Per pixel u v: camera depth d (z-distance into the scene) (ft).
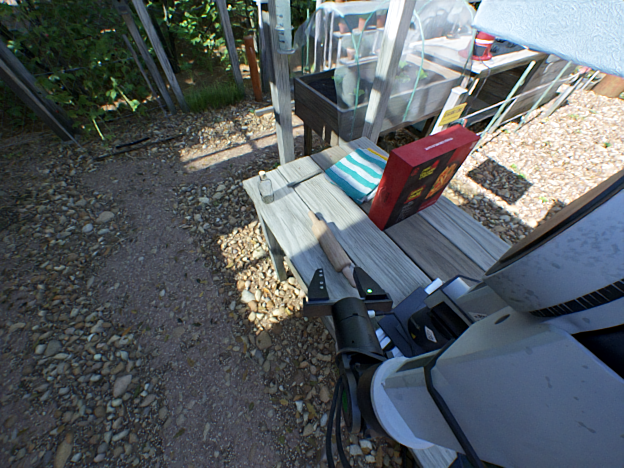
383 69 2.668
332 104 3.477
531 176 6.195
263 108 7.914
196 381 3.265
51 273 4.278
